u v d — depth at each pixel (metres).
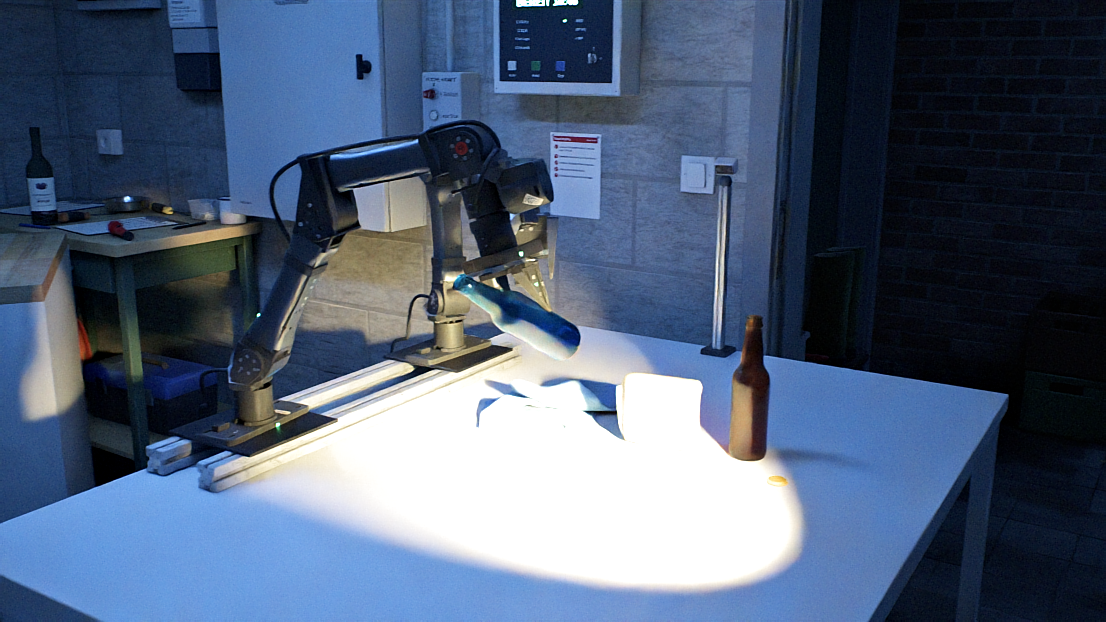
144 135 3.469
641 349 2.254
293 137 2.841
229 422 1.623
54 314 2.370
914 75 4.356
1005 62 4.151
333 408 1.852
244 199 3.004
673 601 1.200
